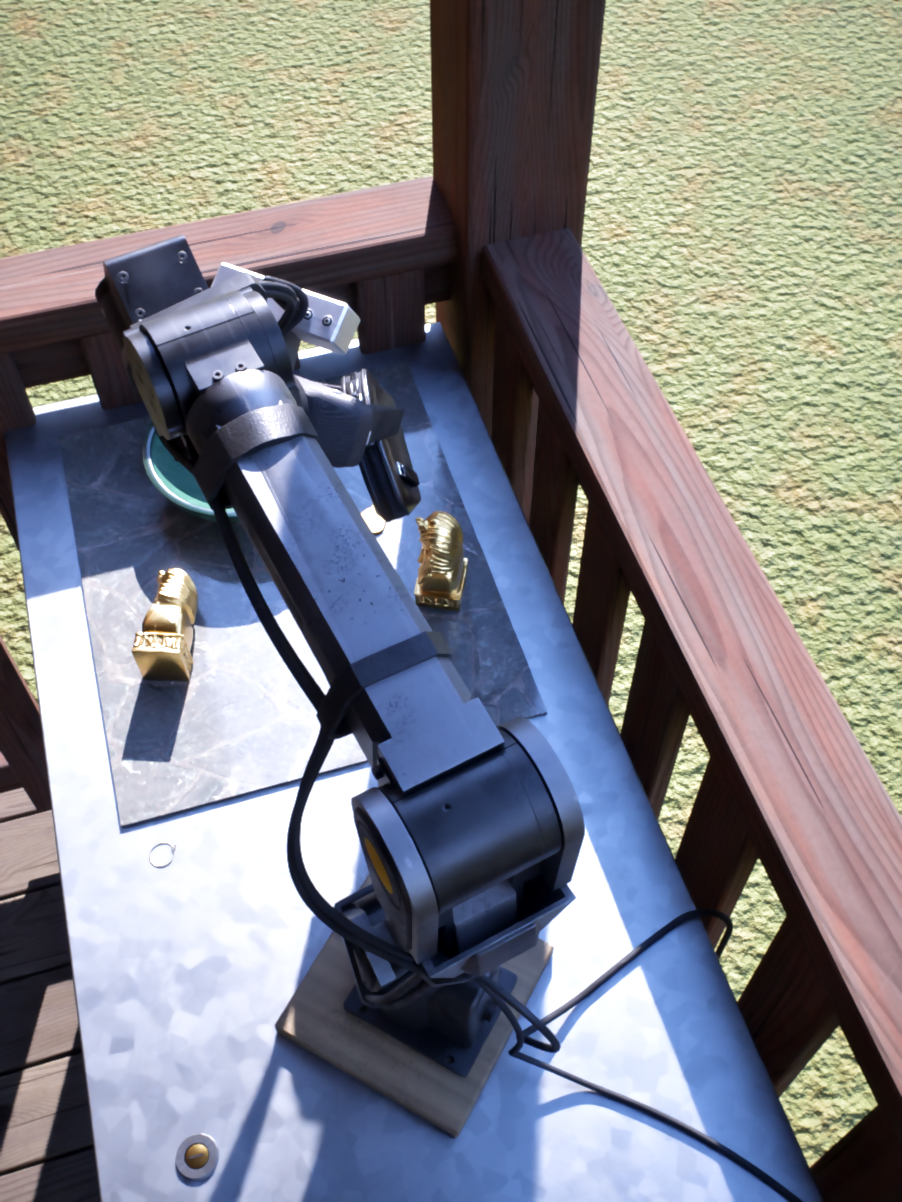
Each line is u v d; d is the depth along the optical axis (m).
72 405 1.254
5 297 1.143
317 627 0.548
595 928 0.931
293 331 0.740
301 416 0.603
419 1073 0.859
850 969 0.772
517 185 1.135
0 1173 1.597
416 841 0.498
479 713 0.525
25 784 1.750
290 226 1.198
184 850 0.971
